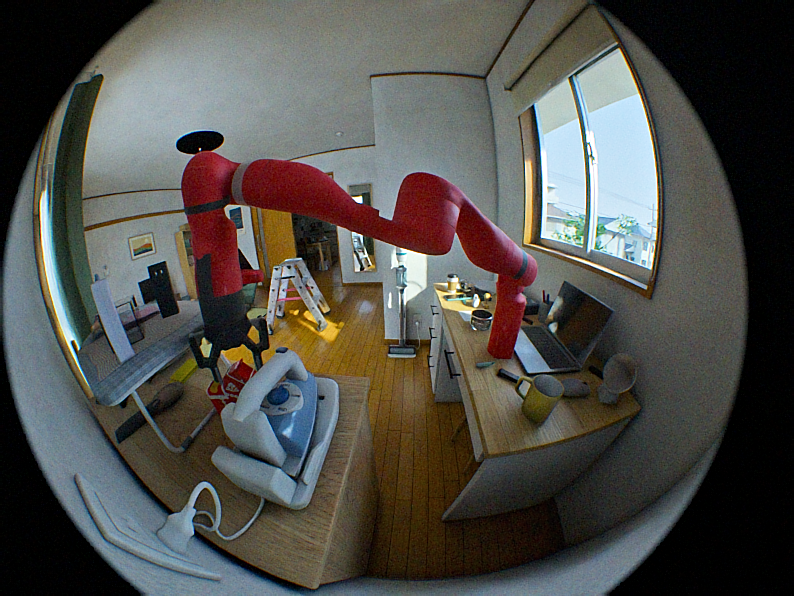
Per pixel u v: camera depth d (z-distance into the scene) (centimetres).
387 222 24.8
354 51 78.5
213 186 19.2
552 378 37.6
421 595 12.9
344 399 40.9
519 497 45.2
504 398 45.0
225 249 24.2
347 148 288.6
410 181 24.7
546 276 86.6
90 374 12.5
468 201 26.8
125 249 182.5
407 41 68.2
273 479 16.9
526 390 45.7
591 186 51.7
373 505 57.1
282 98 124.5
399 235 25.0
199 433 28.8
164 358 21.7
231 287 26.1
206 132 130.2
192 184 17.9
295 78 100.1
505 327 56.3
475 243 34.4
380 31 59.4
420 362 169.3
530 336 66.6
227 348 29.6
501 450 32.1
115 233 158.3
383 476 83.5
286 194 22.2
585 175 52.9
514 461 34.2
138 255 209.5
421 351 183.6
